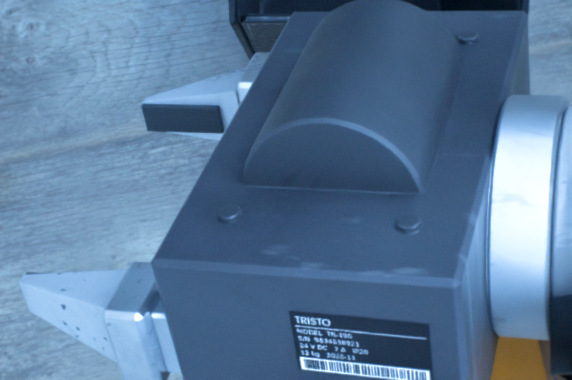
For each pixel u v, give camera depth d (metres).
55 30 0.725
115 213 0.708
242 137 0.326
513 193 0.296
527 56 0.365
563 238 0.294
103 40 0.724
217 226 0.294
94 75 0.720
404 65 0.310
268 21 0.533
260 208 0.297
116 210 0.708
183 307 0.293
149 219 0.707
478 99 0.323
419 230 0.280
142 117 0.716
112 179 0.711
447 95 0.320
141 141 0.714
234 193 0.305
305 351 0.290
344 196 0.296
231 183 0.308
